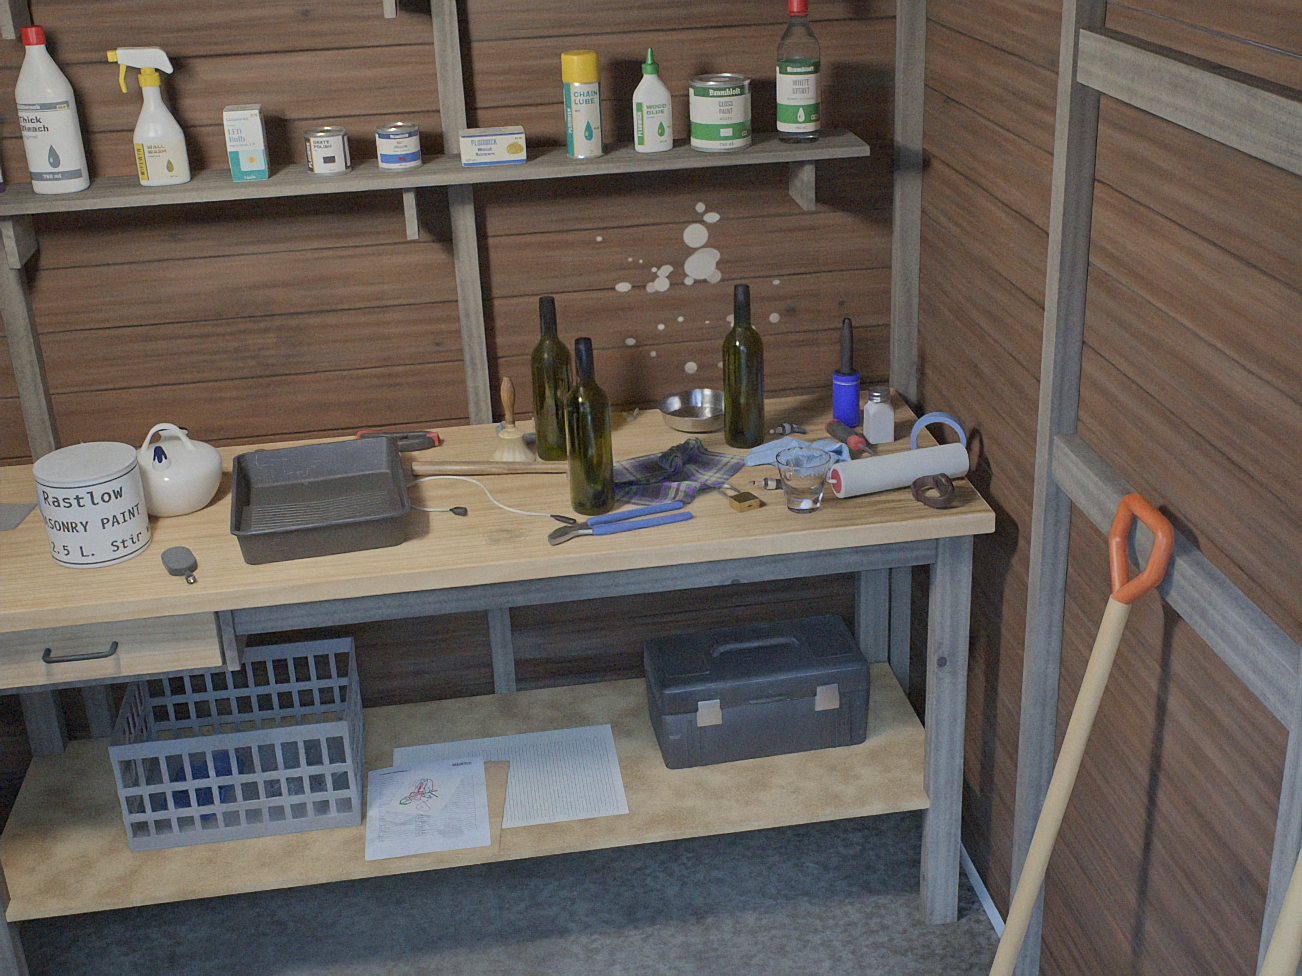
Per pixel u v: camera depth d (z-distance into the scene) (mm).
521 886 3058
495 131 2691
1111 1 2056
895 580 3262
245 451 2901
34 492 2760
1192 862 2043
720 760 2931
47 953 2927
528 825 2781
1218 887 1975
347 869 2684
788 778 2885
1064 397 2274
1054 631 2427
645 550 2474
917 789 2839
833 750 2963
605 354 3021
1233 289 1795
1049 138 2300
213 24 2684
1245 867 1899
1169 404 1986
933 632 2683
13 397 2886
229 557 2493
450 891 3052
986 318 2650
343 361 2946
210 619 2451
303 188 2601
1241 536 1830
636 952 2873
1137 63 1906
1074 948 2509
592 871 3093
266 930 2965
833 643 2972
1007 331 2554
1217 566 1897
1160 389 2008
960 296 2777
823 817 2787
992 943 2862
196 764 2984
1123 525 2030
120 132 2731
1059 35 2228
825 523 2532
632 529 2529
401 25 2731
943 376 2920
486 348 2979
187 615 2442
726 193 2935
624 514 2562
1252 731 1847
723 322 3033
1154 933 2187
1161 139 1940
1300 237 1642
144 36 2674
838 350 3092
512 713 3123
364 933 2947
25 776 2980
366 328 2929
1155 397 2027
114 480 2443
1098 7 2061
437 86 2780
